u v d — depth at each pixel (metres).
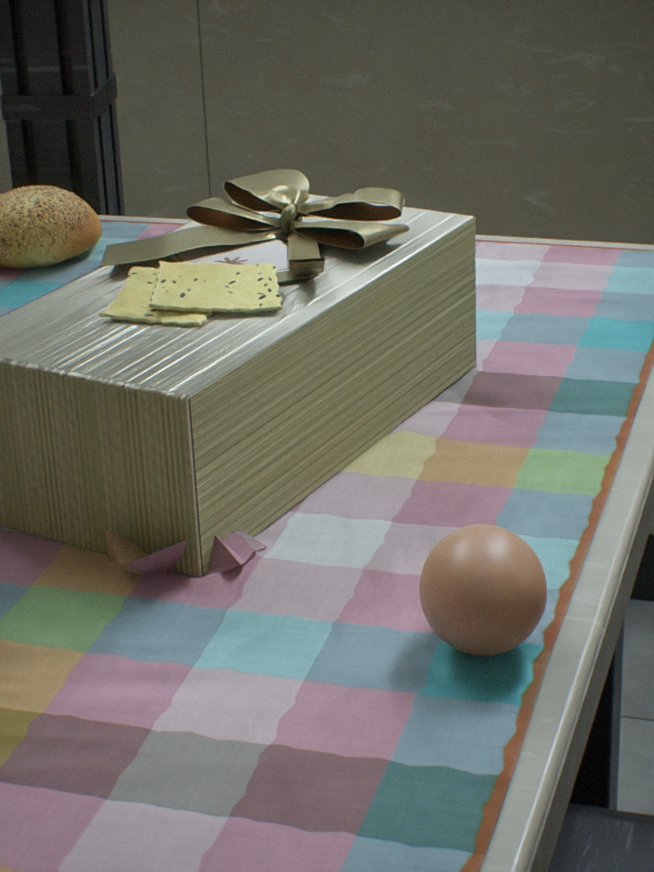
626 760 1.856
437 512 0.737
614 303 0.947
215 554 0.695
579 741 0.614
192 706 0.613
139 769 0.580
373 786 0.567
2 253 1.023
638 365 0.869
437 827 0.546
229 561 0.692
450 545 0.620
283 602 0.675
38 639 0.657
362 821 0.551
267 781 0.572
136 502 0.695
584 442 0.792
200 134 2.066
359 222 0.844
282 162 2.051
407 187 2.021
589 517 0.727
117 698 0.619
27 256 1.021
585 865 0.977
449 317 0.840
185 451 0.672
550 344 0.898
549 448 0.788
